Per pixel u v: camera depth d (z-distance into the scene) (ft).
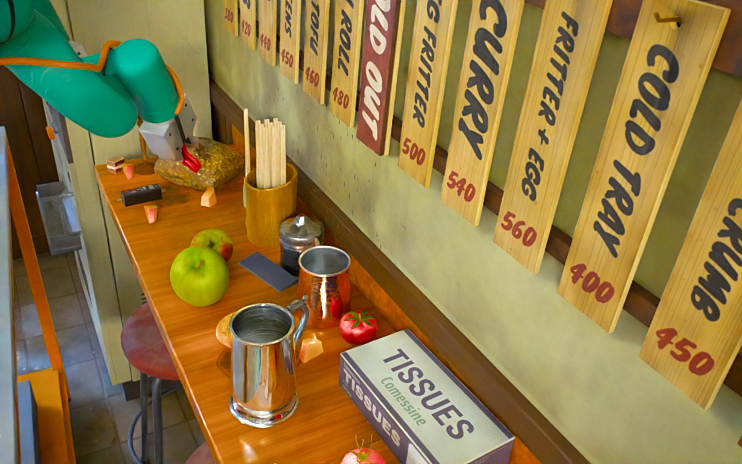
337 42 3.192
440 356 3.033
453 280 2.902
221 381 3.027
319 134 3.851
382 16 2.740
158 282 3.639
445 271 2.945
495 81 2.235
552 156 2.065
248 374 2.672
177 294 3.406
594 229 1.968
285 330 2.836
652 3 1.658
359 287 3.672
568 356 2.339
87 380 6.975
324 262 3.483
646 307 1.912
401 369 2.890
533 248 2.224
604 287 1.977
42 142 8.210
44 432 5.769
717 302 1.655
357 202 3.593
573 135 1.985
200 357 3.153
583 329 2.242
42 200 6.672
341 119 3.309
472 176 2.446
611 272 1.941
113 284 5.945
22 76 2.850
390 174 3.202
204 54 5.298
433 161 2.741
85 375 7.035
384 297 3.419
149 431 6.449
